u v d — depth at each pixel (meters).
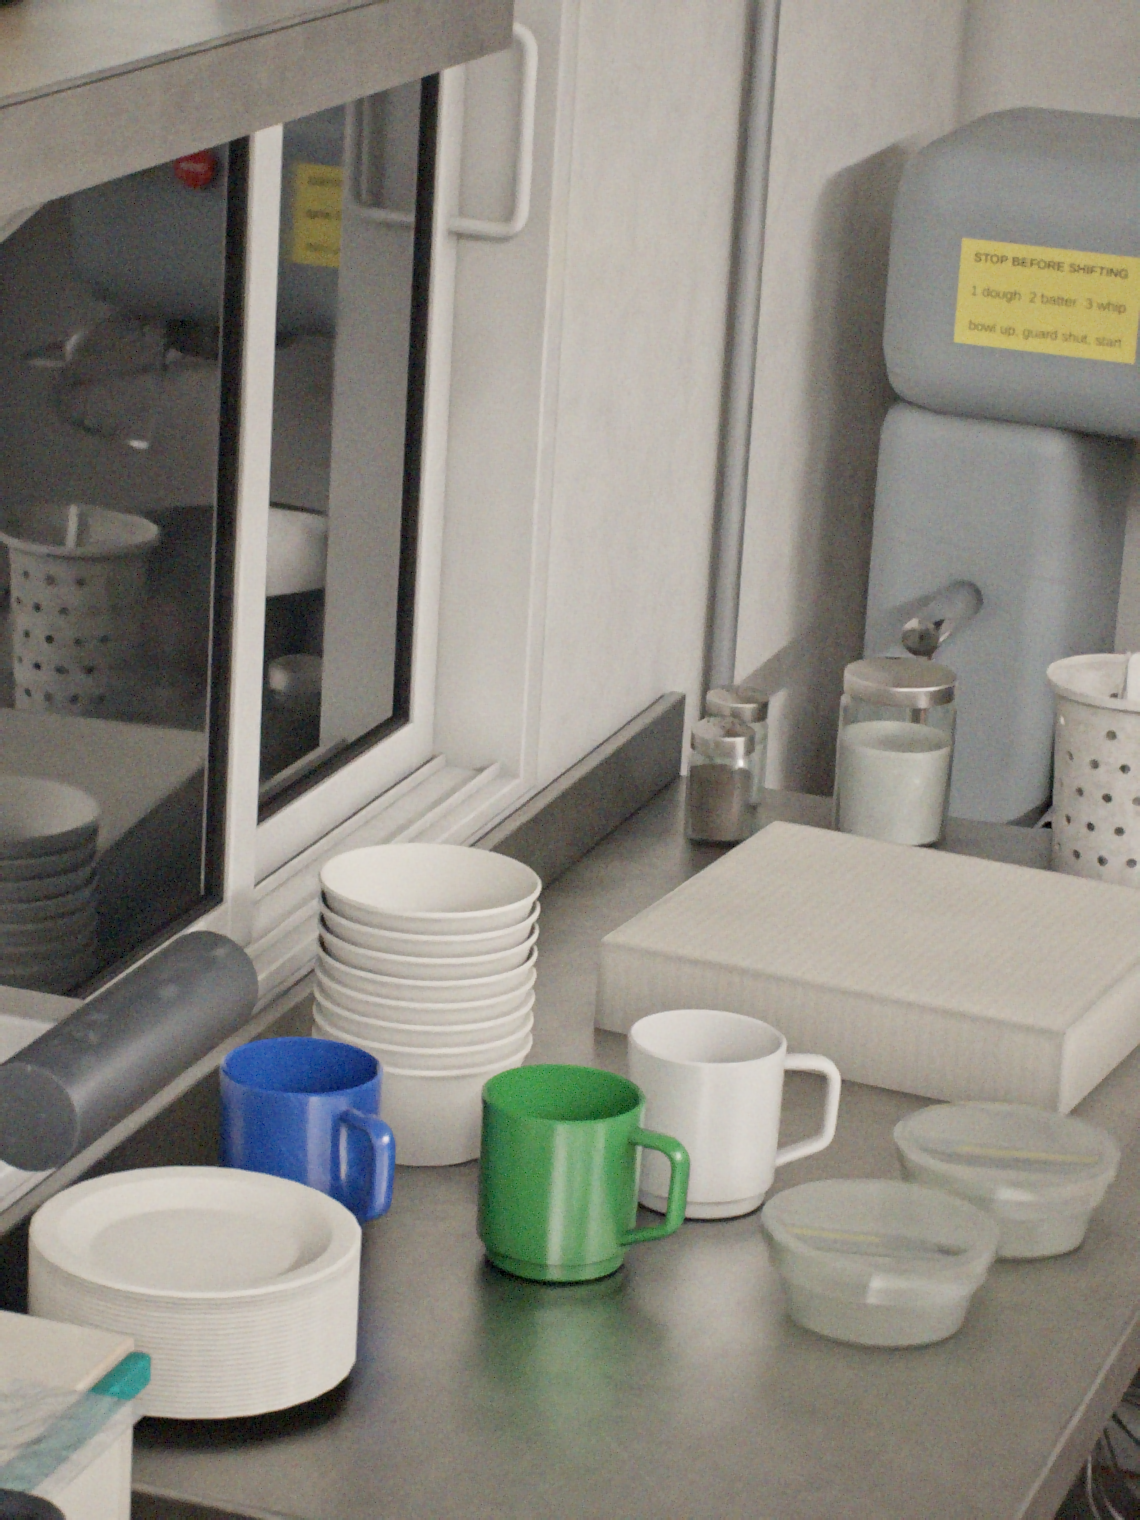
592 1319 2.192
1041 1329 2.210
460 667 2.789
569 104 2.690
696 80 2.923
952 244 3.171
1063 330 3.160
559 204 2.700
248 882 2.446
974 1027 2.484
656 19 2.825
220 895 2.421
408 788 2.751
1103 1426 2.188
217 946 1.062
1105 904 2.679
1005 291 3.167
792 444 3.277
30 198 1.311
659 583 3.012
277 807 2.580
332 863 2.386
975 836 2.972
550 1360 2.144
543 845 2.804
